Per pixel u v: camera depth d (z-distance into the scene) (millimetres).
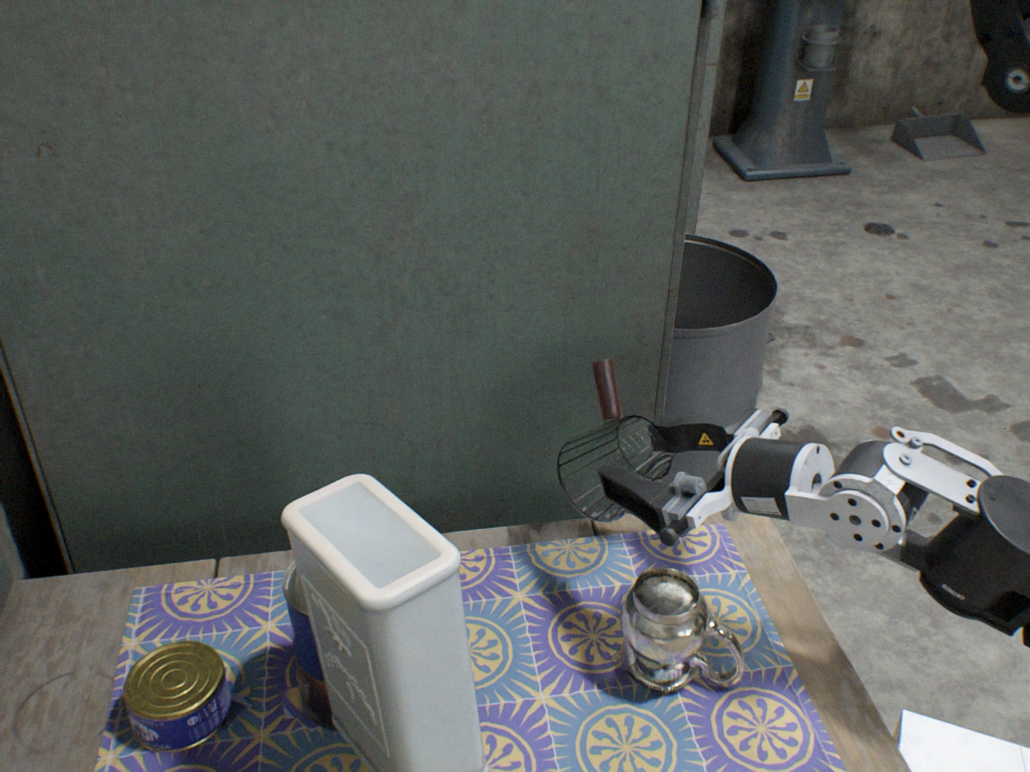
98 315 780
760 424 772
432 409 883
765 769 695
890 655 1878
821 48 3474
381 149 744
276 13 680
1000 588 647
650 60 742
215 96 703
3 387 907
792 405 2540
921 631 1929
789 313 2928
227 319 800
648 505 742
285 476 896
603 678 755
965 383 2638
